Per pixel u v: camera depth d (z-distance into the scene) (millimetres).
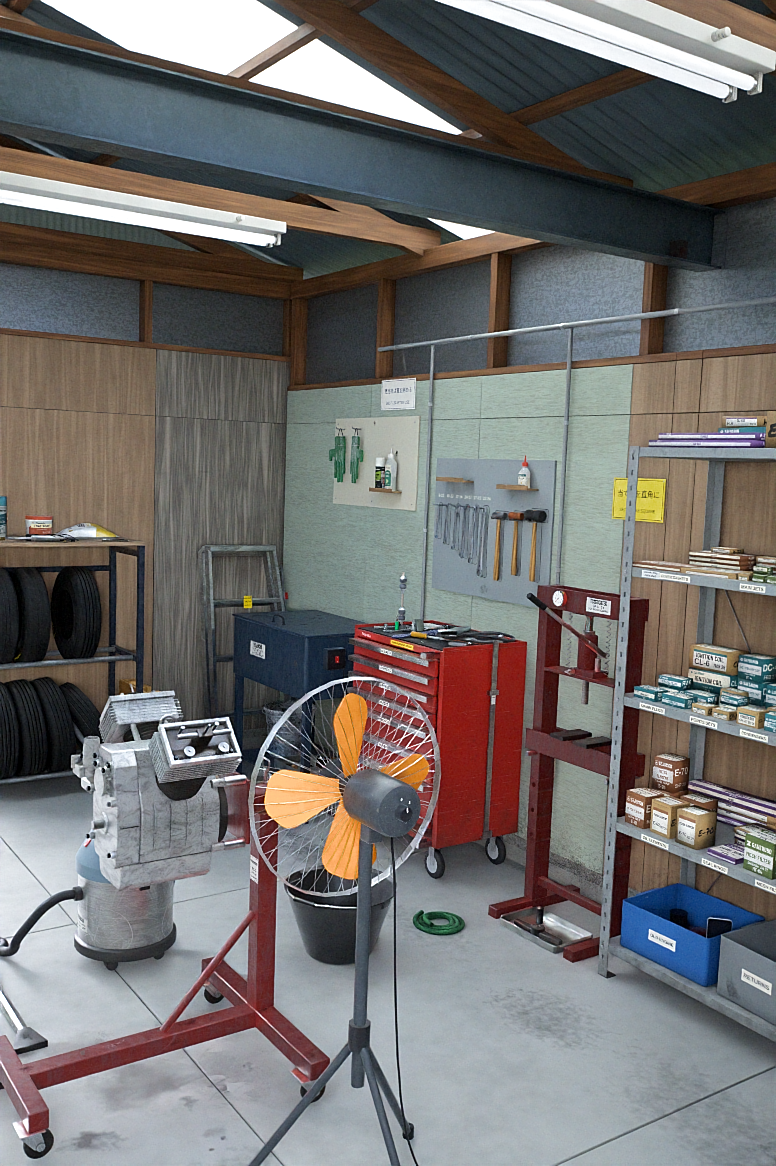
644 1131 2818
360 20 3430
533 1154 2706
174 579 6046
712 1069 3127
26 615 5125
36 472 5552
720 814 3653
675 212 3722
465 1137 2764
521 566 4616
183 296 5978
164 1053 2946
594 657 3945
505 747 4568
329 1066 2443
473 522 4848
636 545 4084
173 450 5957
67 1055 2830
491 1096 2950
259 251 6220
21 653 5210
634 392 4069
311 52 3869
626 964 3780
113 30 4078
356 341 5828
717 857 3301
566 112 3798
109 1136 2714
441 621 5125
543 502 4488
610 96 3614
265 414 6248
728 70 2577
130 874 2773
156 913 3602
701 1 2531
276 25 3729
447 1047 3192
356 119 2932
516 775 4622
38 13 4122
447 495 5034
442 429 5071
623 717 3779
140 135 2653
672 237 3728
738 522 3694
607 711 4238
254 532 6293
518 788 4637
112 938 3547
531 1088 2996
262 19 3741
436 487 5104
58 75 2529
